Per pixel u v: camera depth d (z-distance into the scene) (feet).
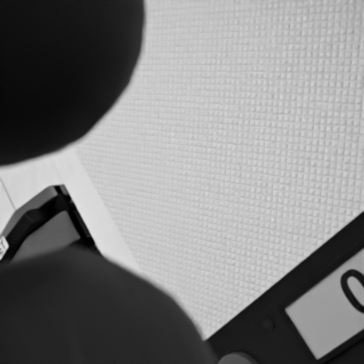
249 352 1.280
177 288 1.417
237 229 1.291
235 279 1.305
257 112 1.235
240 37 1.248
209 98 1.313
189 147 1.360
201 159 1.340
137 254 1.496
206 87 1.316
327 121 1.135
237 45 1.254
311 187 1.168
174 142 1.388
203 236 1.354
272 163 1.221
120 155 1.508
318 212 1.162
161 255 1.443
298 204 1.190
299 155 1.180
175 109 1.379
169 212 1.415
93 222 1.601
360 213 1.094
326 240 1.156
